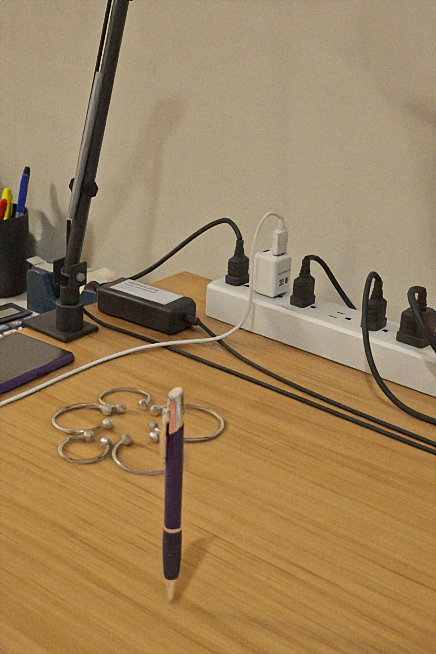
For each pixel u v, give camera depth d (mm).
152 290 1009
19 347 915
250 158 1073
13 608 603
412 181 963
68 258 946
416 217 971
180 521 590
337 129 999
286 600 624
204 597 622
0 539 665
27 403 839
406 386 904
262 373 916
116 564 647
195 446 789
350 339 928
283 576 645
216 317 1021
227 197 1106
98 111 920
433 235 965
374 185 990
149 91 1134
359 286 1031
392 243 994
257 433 814
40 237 1312
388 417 851
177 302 984
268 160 1059
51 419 812
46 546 660
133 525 687
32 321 982
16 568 638
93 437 786
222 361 934
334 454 790
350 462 780
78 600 613
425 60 923
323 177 1023
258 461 774
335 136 1002
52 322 982
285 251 986
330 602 624
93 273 1171
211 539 678
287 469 765
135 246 1211
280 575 646
